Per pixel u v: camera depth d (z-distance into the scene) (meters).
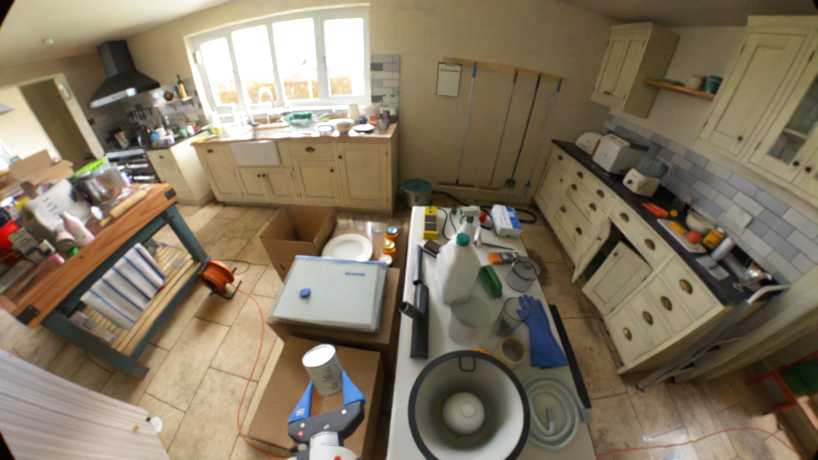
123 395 0.815
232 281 1.574
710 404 0.876
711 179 0.996
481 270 0.916
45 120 1.329
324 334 0.692
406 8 1.603
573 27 1.539
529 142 2.338
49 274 0.504
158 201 1.094
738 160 0.681
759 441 0.585
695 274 0.785
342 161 2.024
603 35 1.525
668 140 1.322
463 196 2.846
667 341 0.878
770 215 0.637
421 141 2.438
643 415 0.941
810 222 0.443
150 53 1.652
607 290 1.380
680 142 1.219
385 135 1.857
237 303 1.502
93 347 0.668
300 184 2.202
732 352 0.749
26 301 0.391
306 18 1.720
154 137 1.891
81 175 0.754
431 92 2.093
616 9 1.201
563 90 1.932
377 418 0.710
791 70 0.365
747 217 0.754
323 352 0.407
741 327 0.718
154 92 1.955
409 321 0.764
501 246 1.077
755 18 0.433
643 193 1.312
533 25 1.593
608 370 1.205
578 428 0.478
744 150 0.645
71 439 0.293
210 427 0.851
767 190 0.652
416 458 0.447
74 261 0.609
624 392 1.075
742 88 0.603
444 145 2.451
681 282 0.847
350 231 1.334
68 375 0.750
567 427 0.477
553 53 1.724
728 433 0.701
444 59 1.865
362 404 0.326
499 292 0.815
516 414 0.469
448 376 0.587
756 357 0.772
